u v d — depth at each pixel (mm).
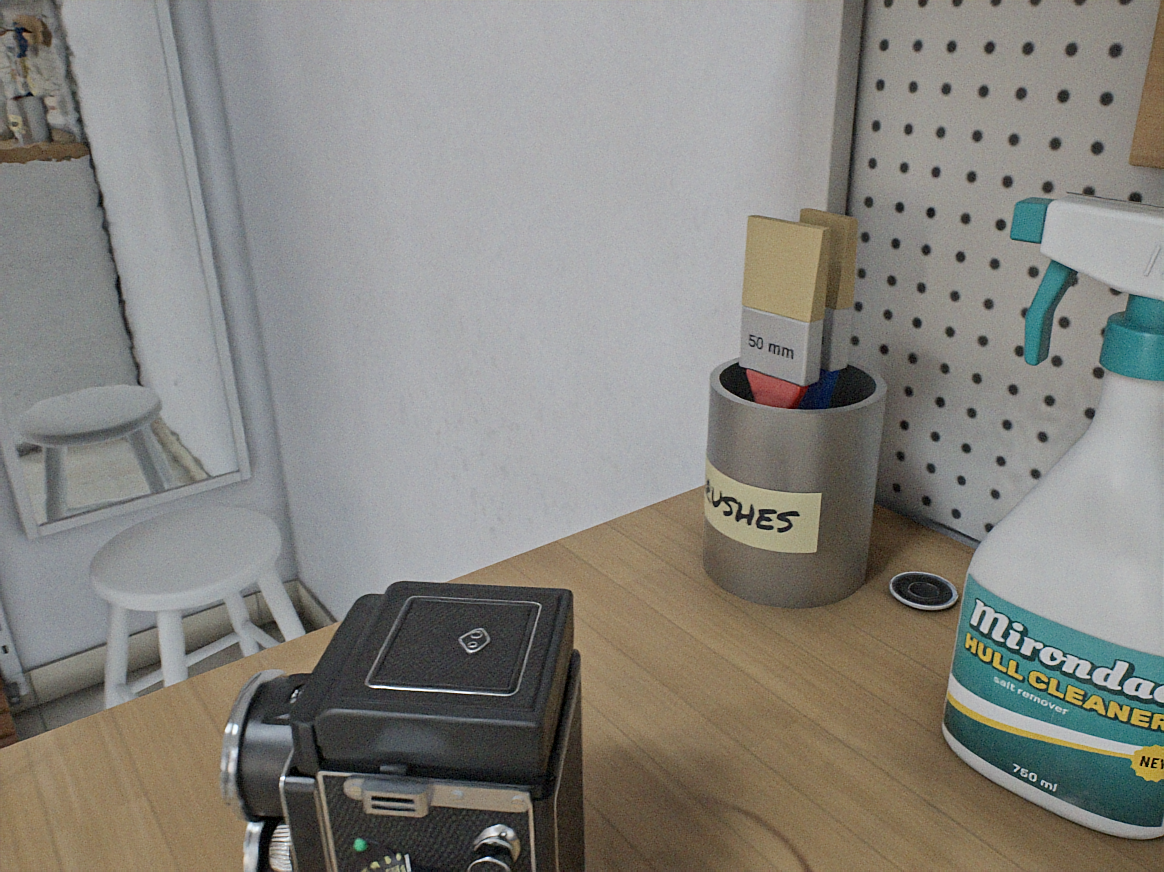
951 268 630
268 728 340
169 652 1495
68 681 1947
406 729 300
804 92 655
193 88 1742
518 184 1035
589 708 520
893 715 510
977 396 639
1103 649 402
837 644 567
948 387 655
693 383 882
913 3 605
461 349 1243
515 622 340
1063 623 411
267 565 1557
